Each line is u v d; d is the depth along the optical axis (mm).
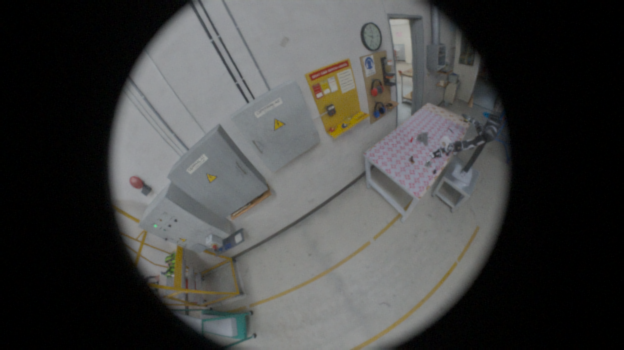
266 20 602
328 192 1940
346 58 1008
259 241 1869
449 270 813
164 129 647
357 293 1095
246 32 602
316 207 1993
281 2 553
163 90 527
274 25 645
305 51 849
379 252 1336
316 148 1420
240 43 630
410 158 1178
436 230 1174
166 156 736
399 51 5723
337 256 1491
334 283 1262
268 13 575
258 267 1657
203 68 607
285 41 747
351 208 1874
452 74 2077
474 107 1998
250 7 504
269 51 748
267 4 531
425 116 1528
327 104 1182
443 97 2473
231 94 801
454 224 1089
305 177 1568
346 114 1337
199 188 858
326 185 1829
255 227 1648
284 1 554
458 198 1241
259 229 1706
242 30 582
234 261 1763
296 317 1054
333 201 2053
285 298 1260
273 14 591
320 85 1051
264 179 1268
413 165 1170
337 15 736
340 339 763
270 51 751
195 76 606
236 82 755
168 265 884
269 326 1005
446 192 1385
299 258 1618
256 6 514
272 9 566
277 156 1095
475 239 834
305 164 1466
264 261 1707
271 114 893
